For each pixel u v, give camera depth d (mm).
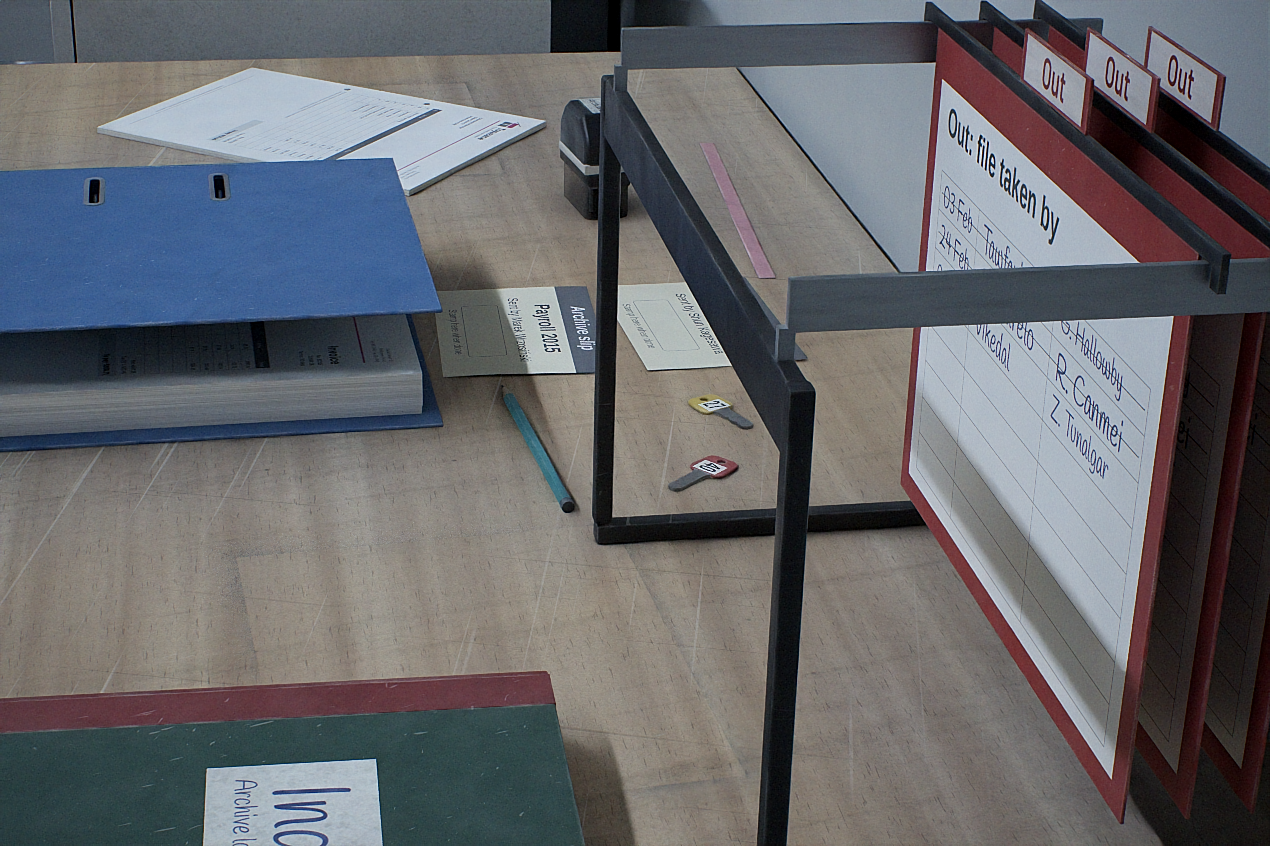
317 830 915
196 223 1441
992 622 1069
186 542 1210
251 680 1085
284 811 927
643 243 1650
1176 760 935
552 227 1675
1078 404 946
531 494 1273
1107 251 906
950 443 1117
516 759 967
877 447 1343
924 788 1017
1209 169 941
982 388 1065
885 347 1483
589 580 1184
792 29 1098
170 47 2120
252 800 933
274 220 1450
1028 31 982
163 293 1330
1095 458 930
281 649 1112
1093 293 809
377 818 924
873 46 1109
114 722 984
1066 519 966
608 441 1195
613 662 1109
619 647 1122
